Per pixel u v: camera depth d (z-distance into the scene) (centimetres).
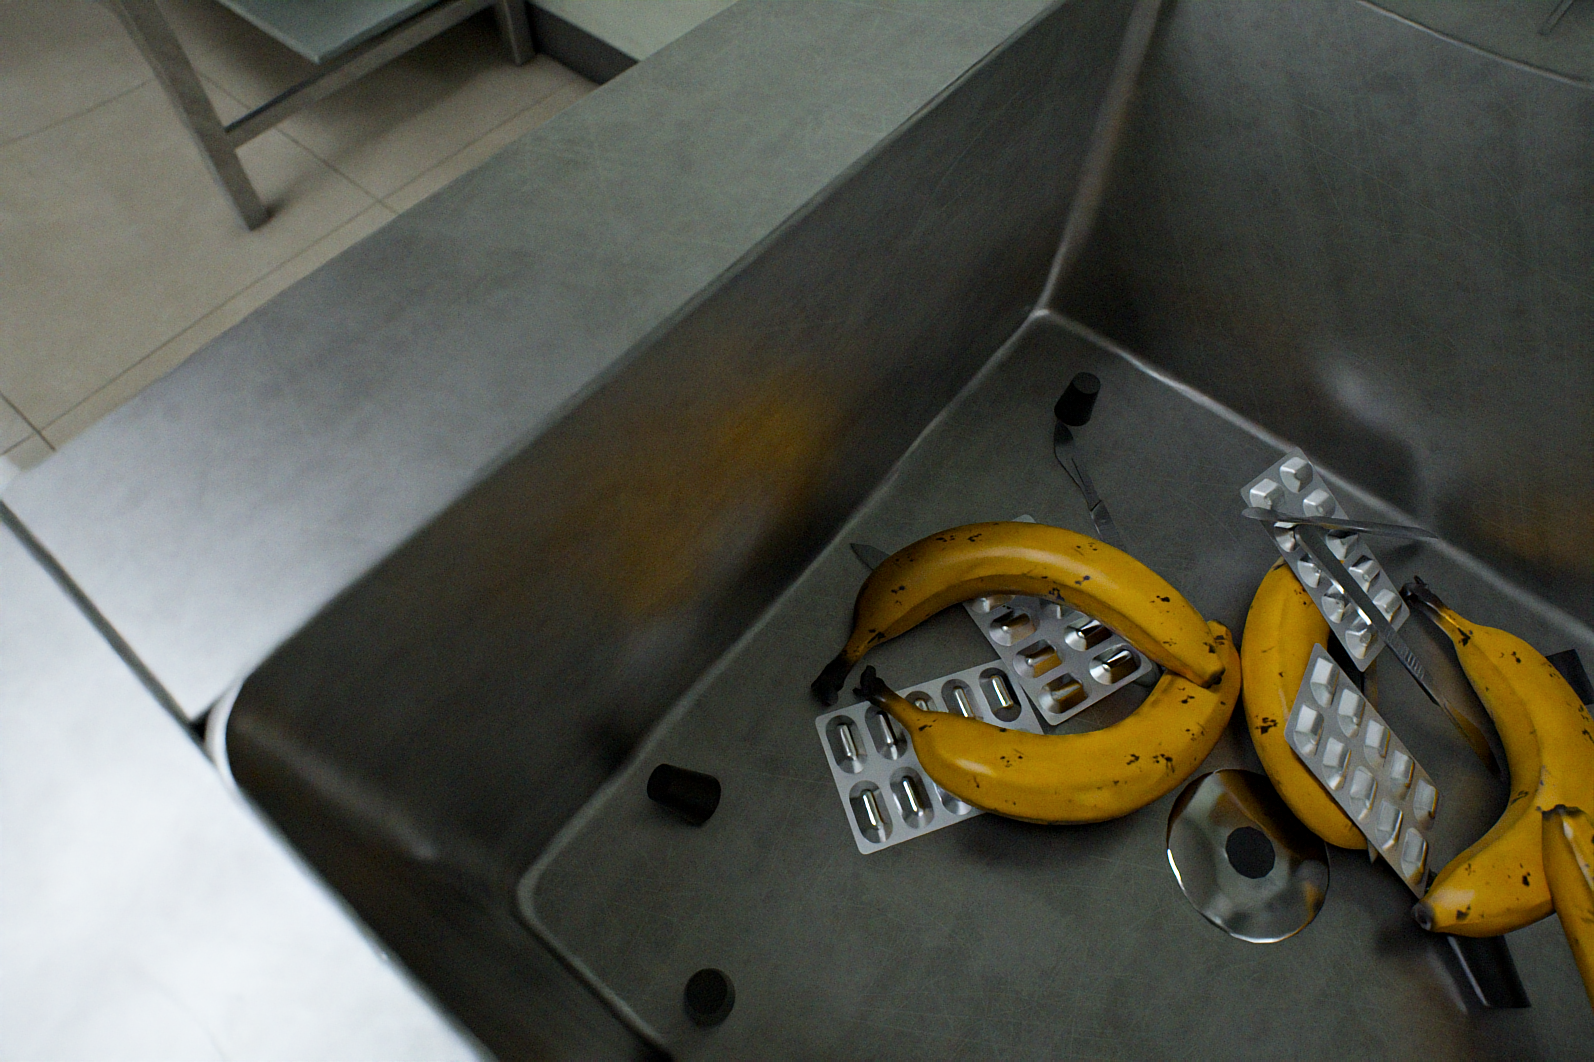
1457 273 38.3
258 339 23.1
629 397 24.2
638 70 29.4
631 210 26.1
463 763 28.1
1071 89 38.2
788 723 40.6
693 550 33.0
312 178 152.7
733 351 27.3
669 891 36.9
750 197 26.6
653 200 26.3
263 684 19.1
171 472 21.0
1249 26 37.5
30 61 165.6
